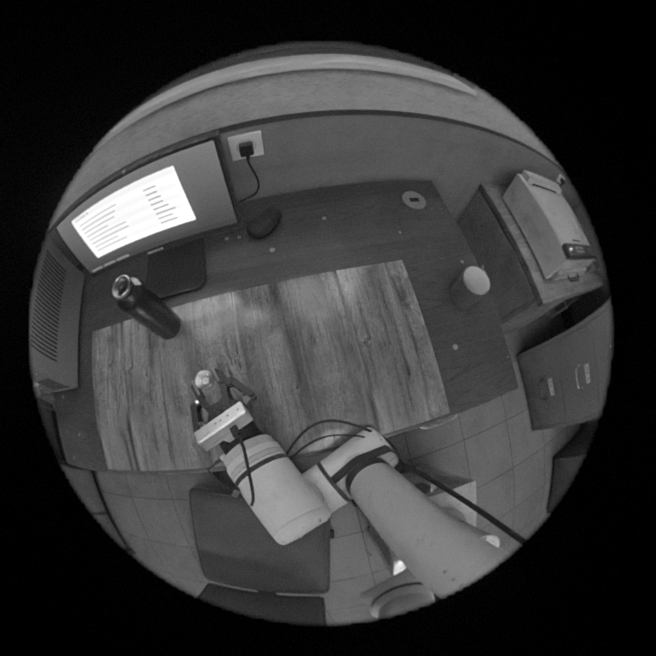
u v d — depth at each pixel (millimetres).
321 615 498
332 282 707
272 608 526
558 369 1051
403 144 703
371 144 696
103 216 426
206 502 776
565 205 719
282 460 416
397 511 311
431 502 313
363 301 695
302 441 598
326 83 469
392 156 751
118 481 1152
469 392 636
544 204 689
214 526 743
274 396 625
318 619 458
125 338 654
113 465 550
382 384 638
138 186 408
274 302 689
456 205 1037
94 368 625
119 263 577
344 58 398
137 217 477
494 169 812
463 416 1323
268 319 677
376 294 701
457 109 544
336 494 465
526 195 722
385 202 794
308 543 746
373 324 678
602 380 658
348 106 552
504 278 941
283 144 646
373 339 668
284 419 611
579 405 860
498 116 521
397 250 743
